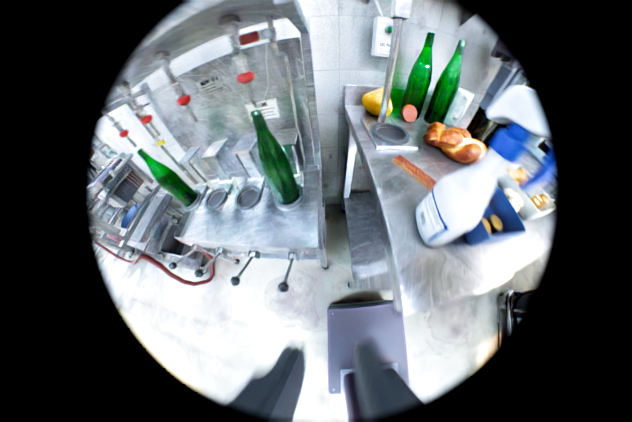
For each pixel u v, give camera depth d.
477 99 0.452
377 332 0.483
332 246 1.016
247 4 0.096
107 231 0.263
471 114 0.500
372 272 0.689
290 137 0.475
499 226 0.159
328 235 1.072
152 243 0.881
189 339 0.546
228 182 0.582
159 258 0.514
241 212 0.581
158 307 0.638
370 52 0.389
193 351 0.499
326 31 0.336
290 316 0.723
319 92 0.528
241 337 0.616
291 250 0.479
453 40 0.289
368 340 0.464
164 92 0.316
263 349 0.581
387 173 0.287
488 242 0.151
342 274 0.885
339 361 0.414
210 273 0.850
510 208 0.158
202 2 0.066
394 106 0.537
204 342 0.555
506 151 0.069
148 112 0.447
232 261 0.880
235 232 0.522
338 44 0.373
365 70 0.448
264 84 0.380
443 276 0.154
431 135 0.314
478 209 0.108
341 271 0.898
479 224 0.153
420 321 0.622
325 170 0.914
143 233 0.472
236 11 0.105
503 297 0.505
